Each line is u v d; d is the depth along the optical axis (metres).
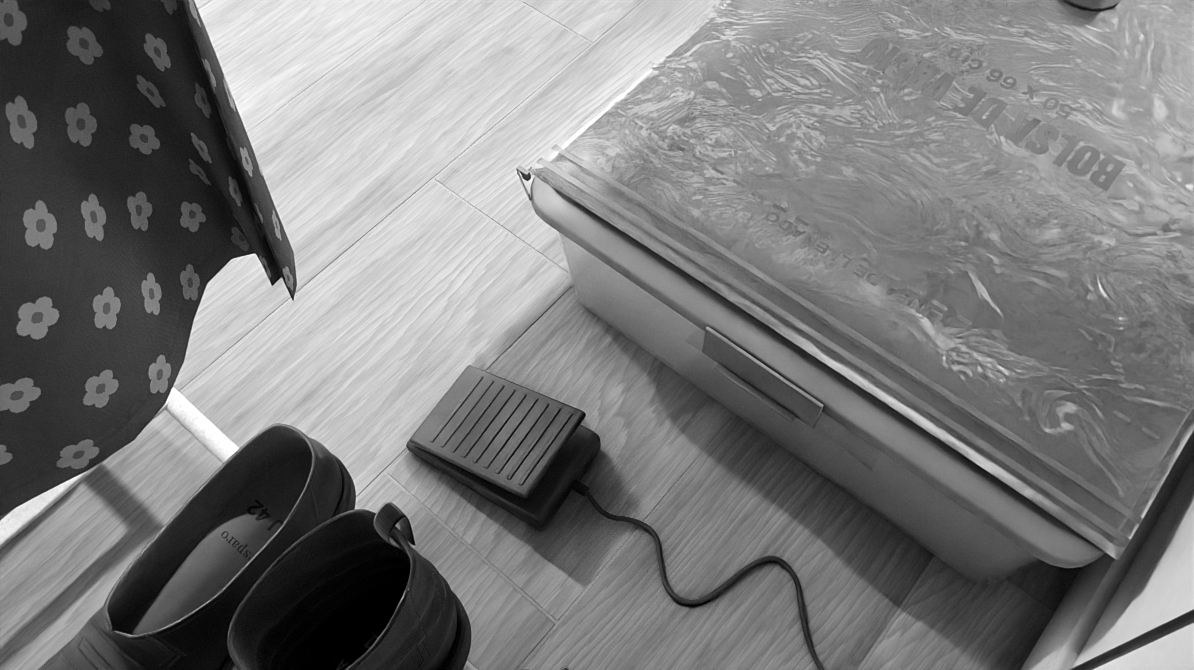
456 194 0.961
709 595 0.744
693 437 0.818
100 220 0.338
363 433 0.826
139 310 0.360
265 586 0.478
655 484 0.797
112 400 0.355
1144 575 0.625
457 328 0.879
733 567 0.760
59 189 0.314
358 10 1.103
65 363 0.327
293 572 0.494
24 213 0.295
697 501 0.789
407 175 0.974
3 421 0.321
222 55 1.069
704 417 0.828
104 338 0.340
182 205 0.384
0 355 0.304
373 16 1.097
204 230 0.400
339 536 0.501
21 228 0.295
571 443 0.787
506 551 0.770
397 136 1.002
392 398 0.843
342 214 0.950
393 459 0.813
